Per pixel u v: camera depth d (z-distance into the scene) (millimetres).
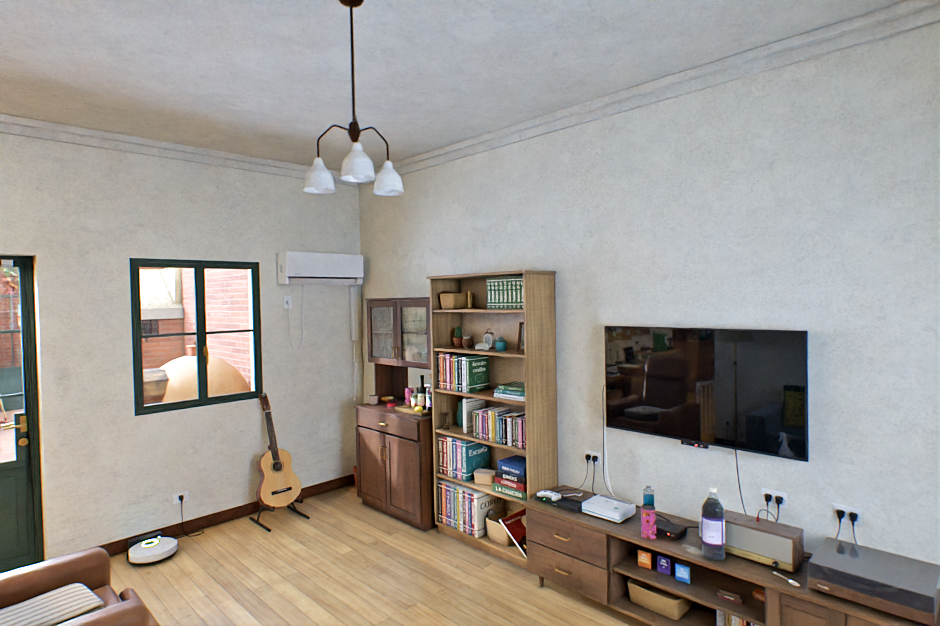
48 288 3731
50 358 3739
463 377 4048
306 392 5094
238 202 4646
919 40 2382
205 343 4443
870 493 2555
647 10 2394
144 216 4143
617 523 3091
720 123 2987
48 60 2763
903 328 2451
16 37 2521
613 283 3483
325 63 2863
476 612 3174
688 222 3128
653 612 2934
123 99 3307
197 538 4251
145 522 4149
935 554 2395
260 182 4781
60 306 3778
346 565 3769
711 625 2809
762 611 2567
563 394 3784
